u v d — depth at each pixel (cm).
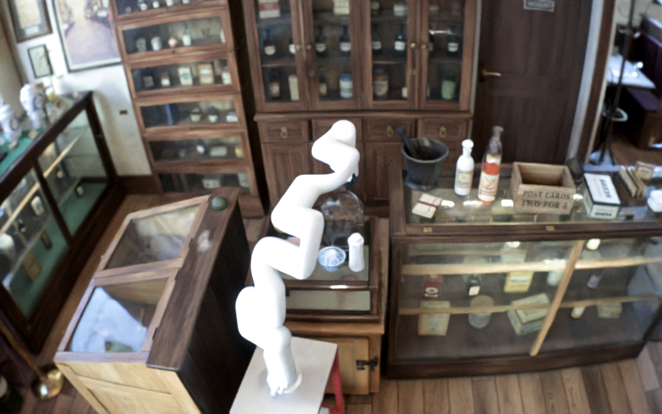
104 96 331.3
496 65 310.4
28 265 273.3
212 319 163.0
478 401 222.6
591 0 268.9
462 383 232.9
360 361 203.8
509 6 282.4
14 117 257.0
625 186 183.4
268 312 132.4
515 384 228.0
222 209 186.2
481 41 299.2
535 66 306.1
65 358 139.4
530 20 286.6
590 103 308.3
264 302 130.8
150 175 374.9
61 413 213.9
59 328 266.7
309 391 154.5
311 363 164.2
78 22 290.8
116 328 168.6
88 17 288.7
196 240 171.6
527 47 299.3
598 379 221.0
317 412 147.6
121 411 159.2
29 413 209.8
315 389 155.1
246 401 151.2
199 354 147.6
